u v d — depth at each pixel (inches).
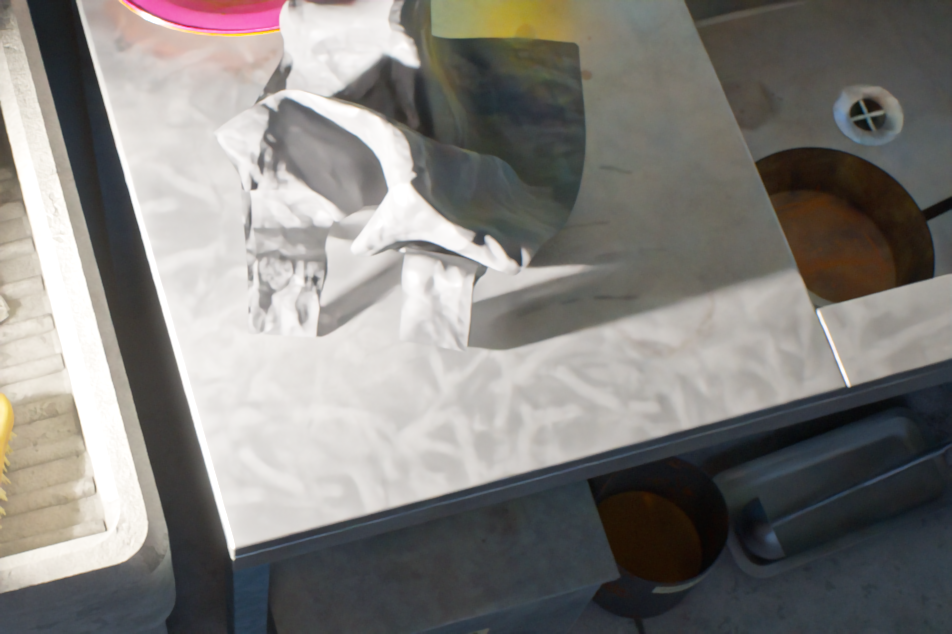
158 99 56.68
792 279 53.56
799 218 65.41
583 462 52.27
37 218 55.67
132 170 55.82
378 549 73.80
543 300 53.67
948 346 52.57
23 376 58.28
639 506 86.18
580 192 54.89
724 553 86.42
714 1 67.53
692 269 53.82
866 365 52.47
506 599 72.80
